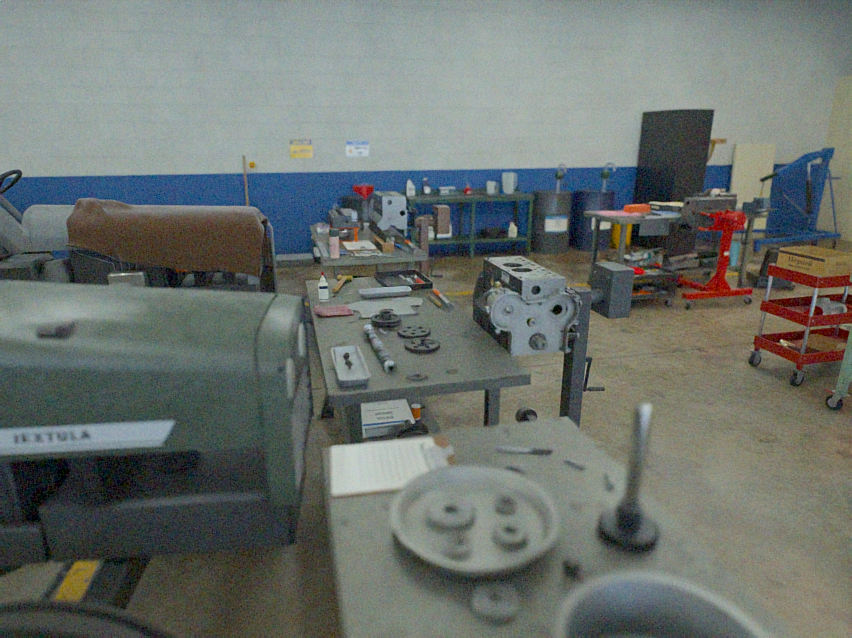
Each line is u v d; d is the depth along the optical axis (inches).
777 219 383.38
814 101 362.61
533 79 314.39
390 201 178.72
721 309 220.43
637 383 154.66
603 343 184.63
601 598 35.98
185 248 143.03
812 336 160.40
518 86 313.53
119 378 52.27
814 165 377.47
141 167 280.16
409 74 297.67
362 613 39.25
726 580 42.06
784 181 375.49
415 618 38.83
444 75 302.14
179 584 85.57
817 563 89.35
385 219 179.05
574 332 97.16
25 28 252.24
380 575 42.64
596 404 142.61
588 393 148.73
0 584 85.68
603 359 171.38
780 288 250.50
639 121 337.38
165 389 53.07
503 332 93.30
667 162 317.45
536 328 91.52
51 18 253.43
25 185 270.41
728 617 33.71
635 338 189.10
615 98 329.38
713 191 238.63
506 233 335.23
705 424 132.55
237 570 88.30
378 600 40.34
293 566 89.08
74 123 267.66
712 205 219.21
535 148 326.70
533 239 328.17
